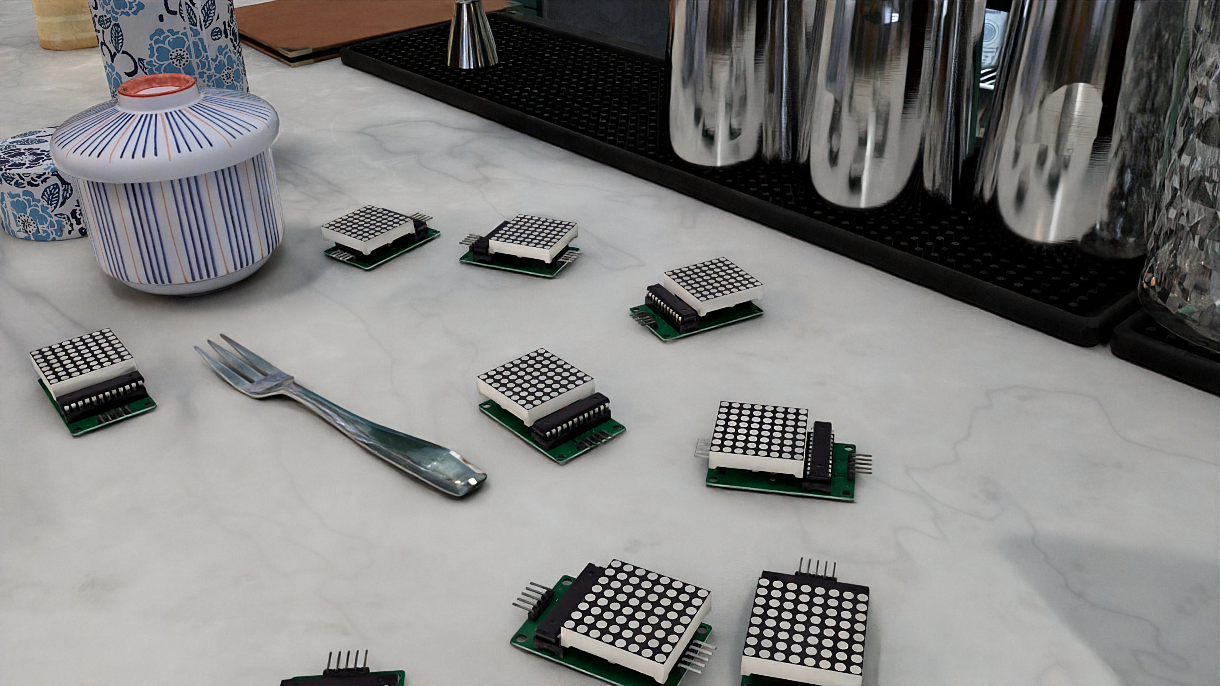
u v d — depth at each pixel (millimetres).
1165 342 452
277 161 675
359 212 566
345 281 535
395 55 827
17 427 434
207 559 365
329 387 454
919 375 451
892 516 376
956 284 501
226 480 401
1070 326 466
